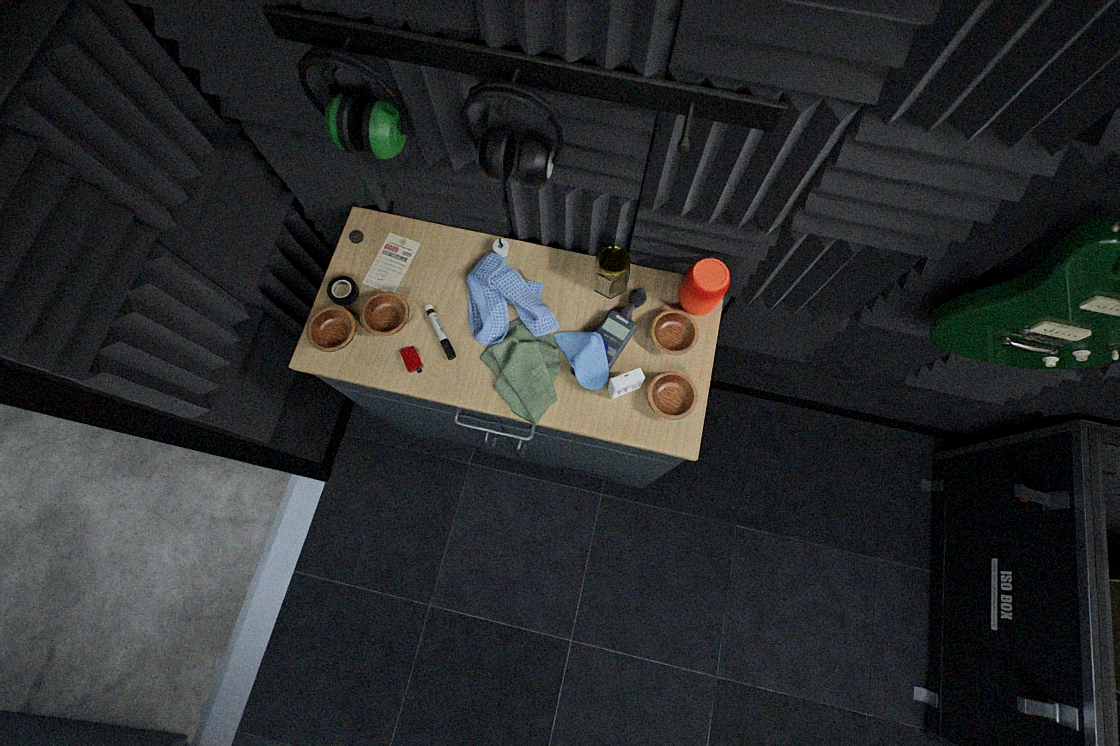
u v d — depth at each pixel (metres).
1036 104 0.688
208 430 1.298
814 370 1.718
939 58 0.650
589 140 0.917
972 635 1.640
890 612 1.863
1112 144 0.704
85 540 1.914
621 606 1.862
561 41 0.755
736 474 1.997
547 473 1.992
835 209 0.945
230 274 1.226
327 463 1.948
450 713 1.763
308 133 1.107
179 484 1.973
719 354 1.771
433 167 1.104
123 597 1.860
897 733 1.757
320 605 1.854
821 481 1.992
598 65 0.794
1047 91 0.671
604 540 1.925
